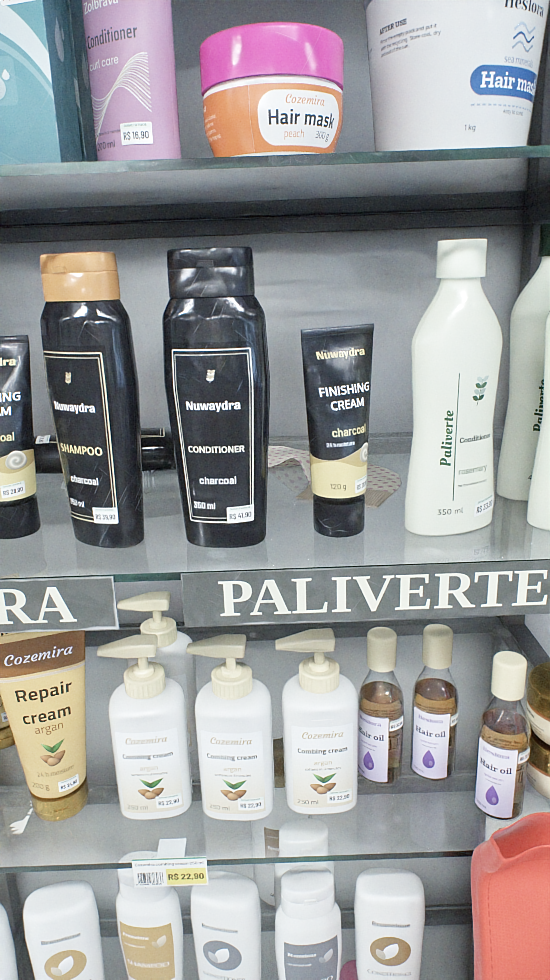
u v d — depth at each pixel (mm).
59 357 466
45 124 404
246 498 485
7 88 398
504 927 496
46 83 398
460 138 443
